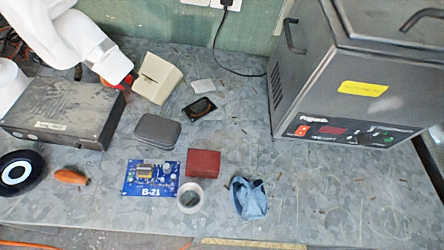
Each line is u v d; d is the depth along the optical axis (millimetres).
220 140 573
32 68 615
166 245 1150
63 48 392
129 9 662
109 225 434
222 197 495
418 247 494
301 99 439
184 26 702
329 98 431
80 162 493
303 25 464
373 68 361
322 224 492
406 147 646
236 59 752
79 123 470
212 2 590
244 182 480
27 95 492
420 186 581
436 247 499
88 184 459
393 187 568
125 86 497
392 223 516
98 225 431
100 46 438
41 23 344
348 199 533
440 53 353
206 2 591
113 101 514
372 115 470
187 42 754
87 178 457
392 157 619
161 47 734
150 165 483
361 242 483
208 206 480
